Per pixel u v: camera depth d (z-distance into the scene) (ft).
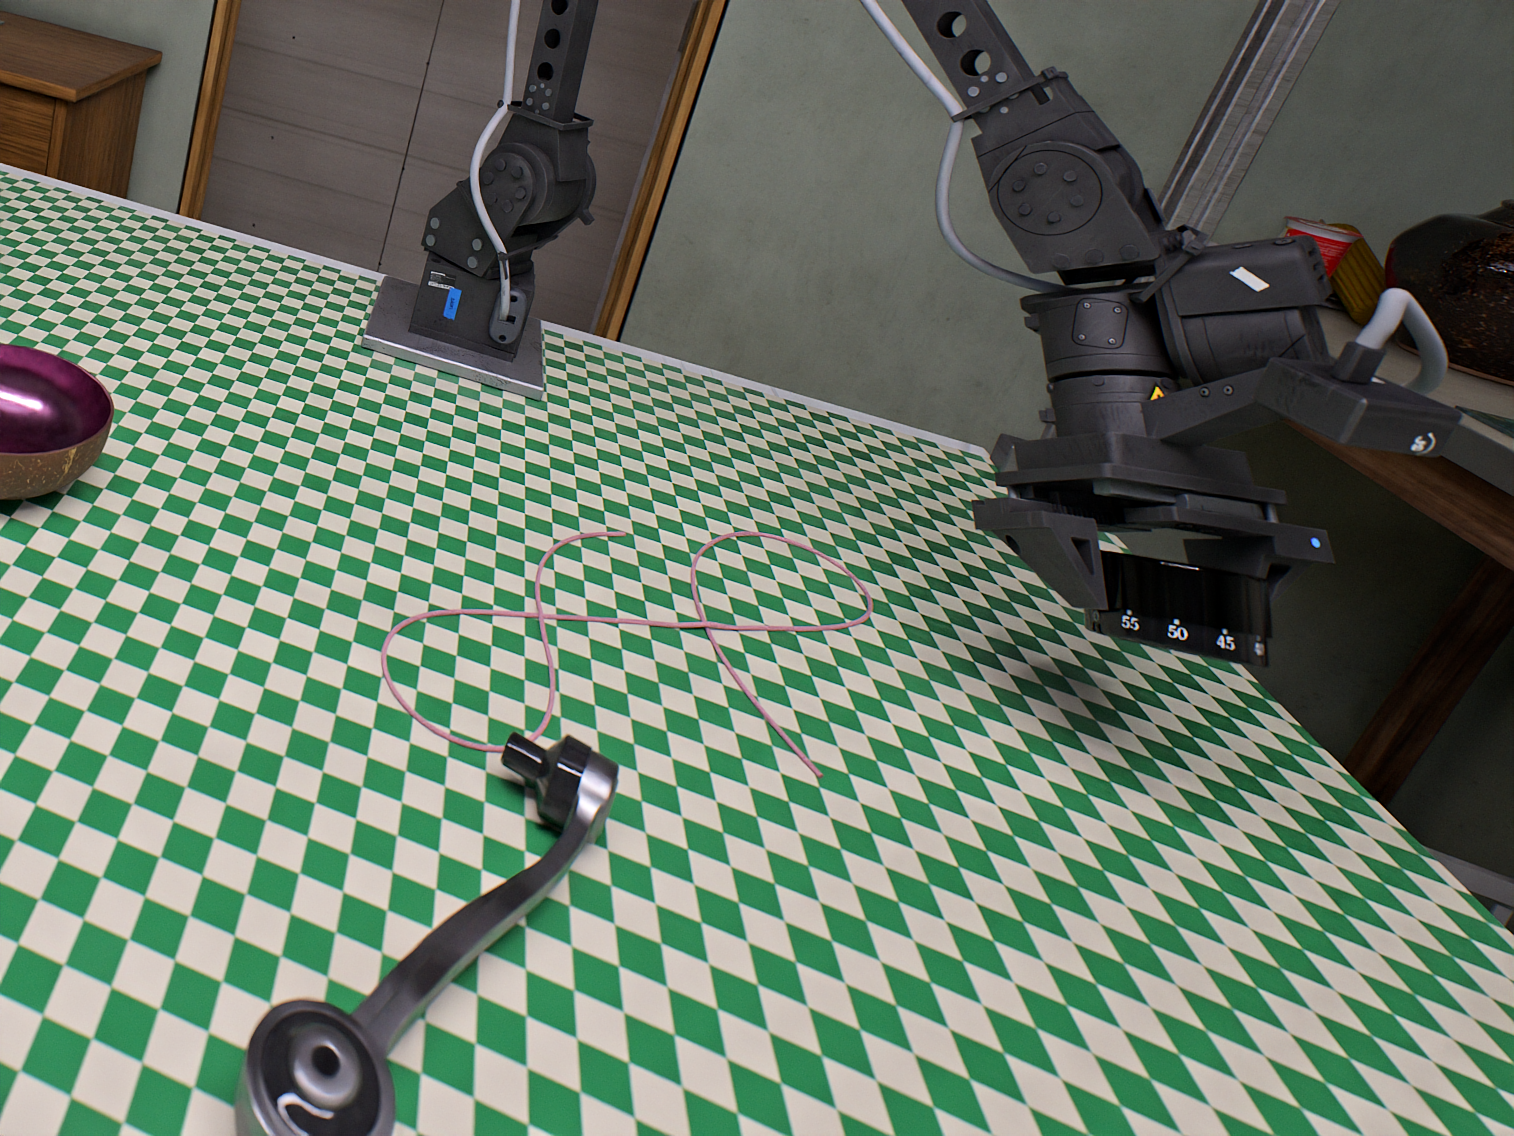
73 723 1.667
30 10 7.298
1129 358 2.021
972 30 2.205
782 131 6.141
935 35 2.254
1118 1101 1.450
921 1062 1.432
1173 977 1.648
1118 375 2.021
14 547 2.027
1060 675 2.294
